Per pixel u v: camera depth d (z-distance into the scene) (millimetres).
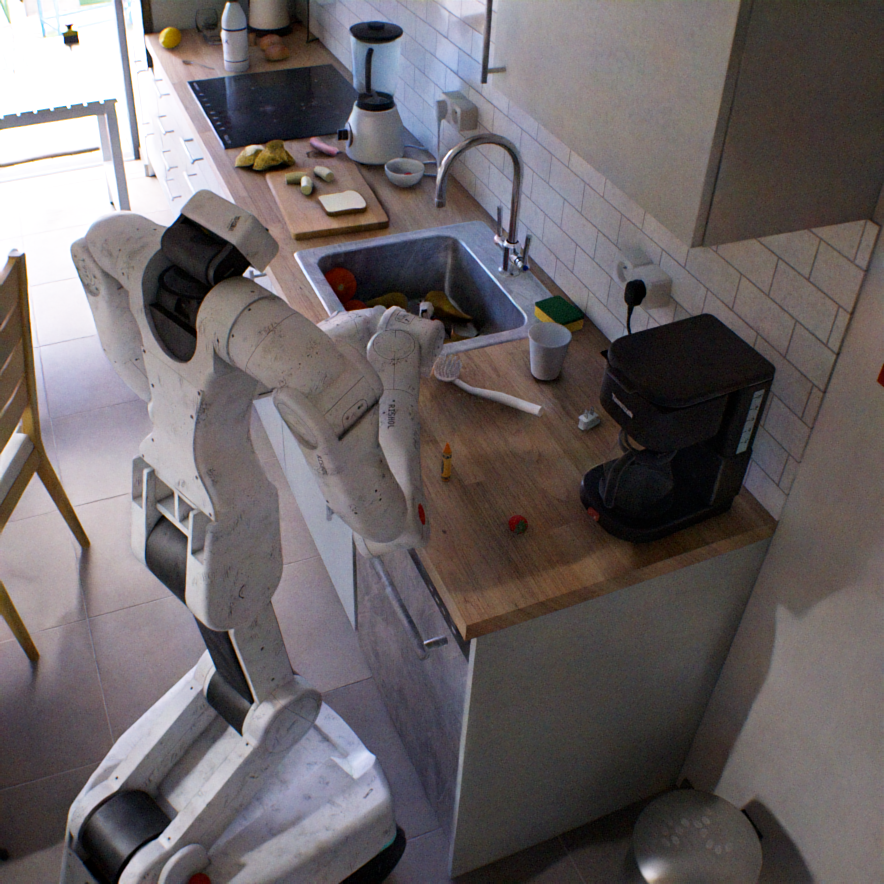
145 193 4486
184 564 1407
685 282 1803
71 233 4171
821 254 1452
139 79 4193
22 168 4660
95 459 3065
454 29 2468
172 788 1795
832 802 1725
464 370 2000
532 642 1607
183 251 1185
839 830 1720
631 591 1639
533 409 1847
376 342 1505
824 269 1454
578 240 2138
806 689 1737
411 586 1846
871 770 1604
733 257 1654
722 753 2061
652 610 1710
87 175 4616
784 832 1894
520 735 1793
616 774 2097
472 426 1864
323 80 3215
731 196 1204
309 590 2706
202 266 1165
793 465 1630
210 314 1152
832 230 1418
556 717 1808
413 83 2810
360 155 2697
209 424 1281
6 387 2188
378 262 2401
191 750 1823
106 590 2658
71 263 3976
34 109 3285
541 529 1663
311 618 2631
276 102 3047
